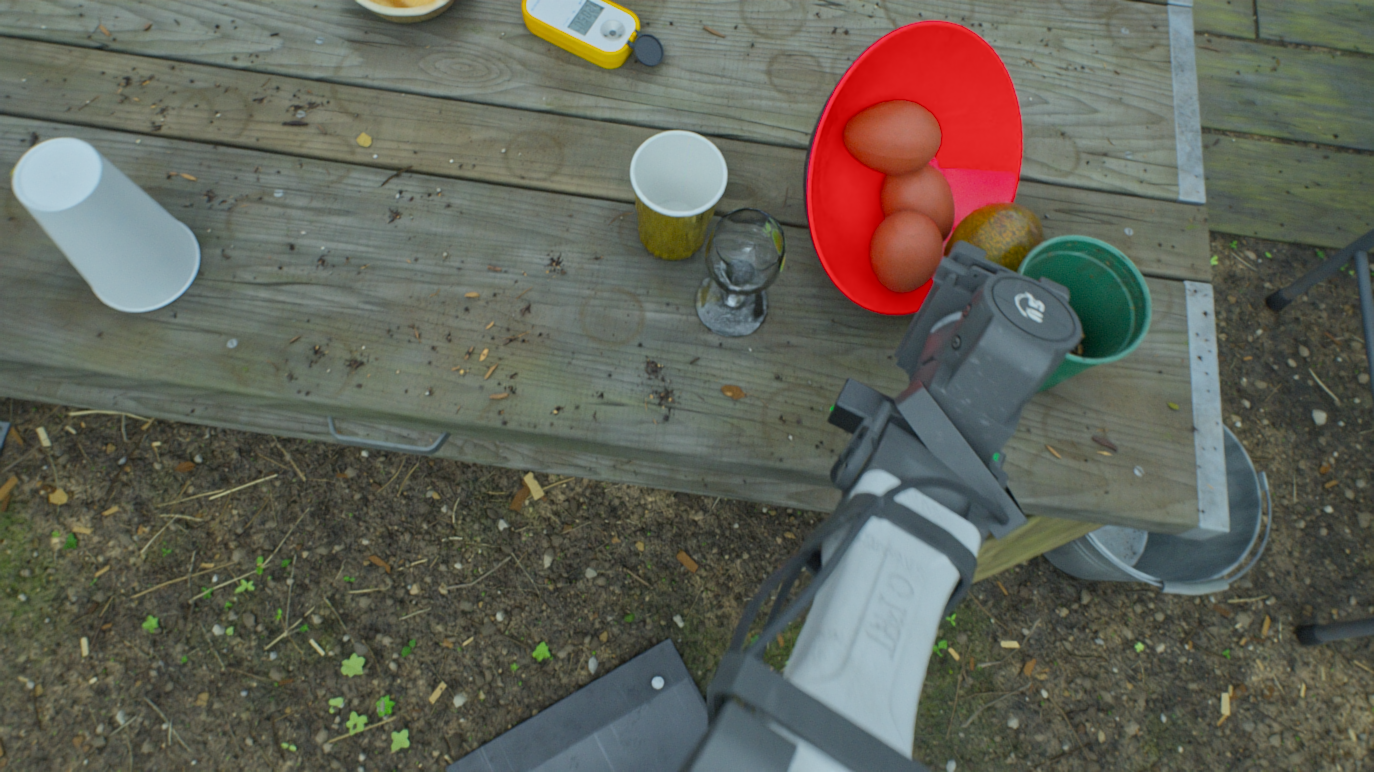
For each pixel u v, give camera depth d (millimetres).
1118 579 1457
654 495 1590
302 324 801
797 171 874
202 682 1460
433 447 851
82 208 682
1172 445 803
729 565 1557
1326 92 1930
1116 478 791
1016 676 1519
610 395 793
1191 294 851
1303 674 1544
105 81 870
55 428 1578
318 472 1575
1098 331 775
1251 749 1502
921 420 512
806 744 340
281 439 1590
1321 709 1527
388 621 1503
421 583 1523
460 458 1329
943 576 439
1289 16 1990
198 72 878
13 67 870
